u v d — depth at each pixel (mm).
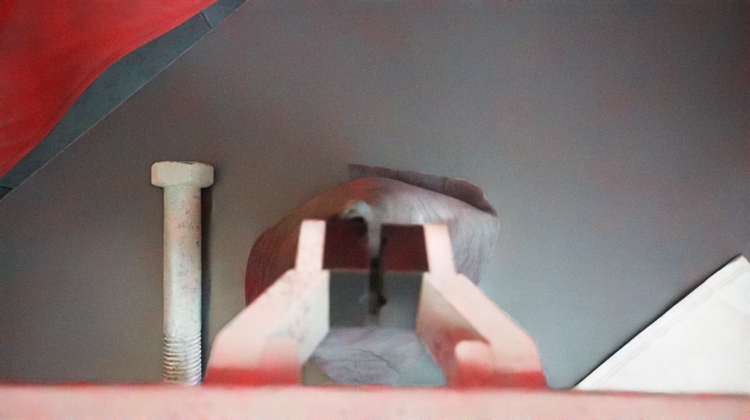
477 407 72
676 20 355
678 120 350
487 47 345
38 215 318
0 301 313
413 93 339
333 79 336
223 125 329
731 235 347
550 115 344
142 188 323
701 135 350
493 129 341
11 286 314
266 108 332
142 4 294
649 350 335
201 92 330
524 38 347
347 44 338
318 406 70
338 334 173
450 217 219
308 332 103
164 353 317
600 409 72
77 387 71
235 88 331
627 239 342
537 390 75
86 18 279
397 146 336
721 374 335
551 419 71
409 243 109
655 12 354
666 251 343
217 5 921
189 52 331
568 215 340
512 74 345
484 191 338
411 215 160
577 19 350
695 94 352
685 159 349
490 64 344
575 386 331
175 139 327
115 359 315
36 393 70
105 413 68
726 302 340
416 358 301
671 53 353
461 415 70
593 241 340
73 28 279
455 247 219
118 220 321
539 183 341
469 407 71
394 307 109
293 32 336
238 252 324
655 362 335
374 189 145
